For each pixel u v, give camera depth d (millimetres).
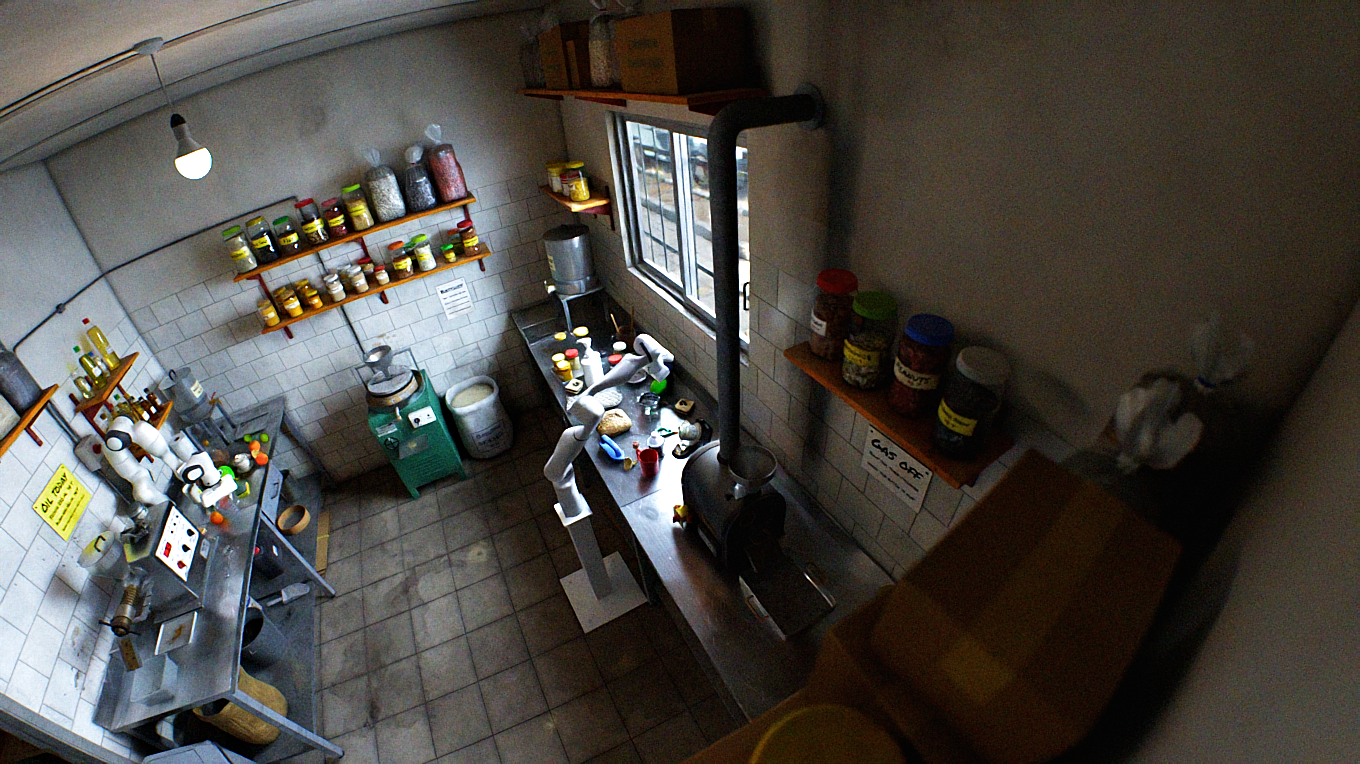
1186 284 545
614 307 3269
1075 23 544
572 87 1931
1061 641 273
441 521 3099
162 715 1258
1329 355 362
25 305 1391
